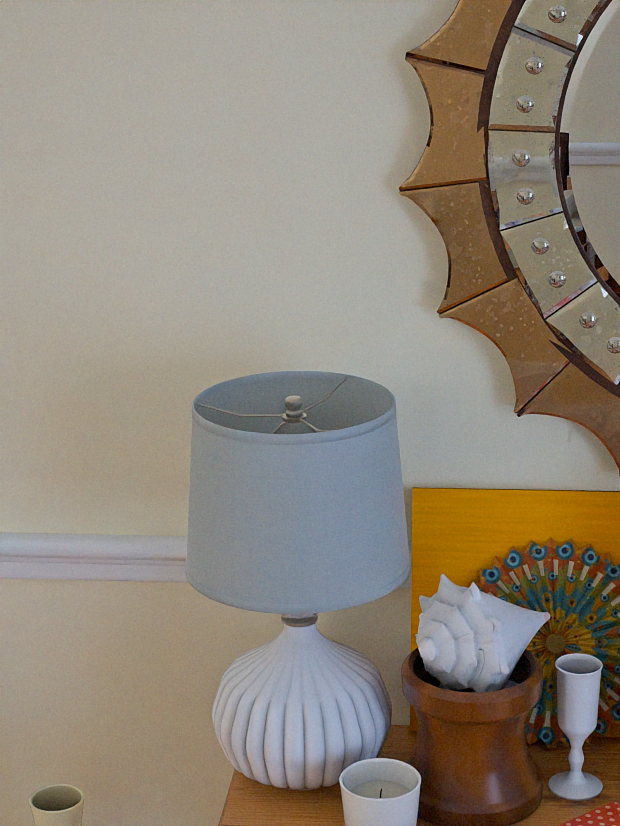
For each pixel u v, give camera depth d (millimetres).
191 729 2352
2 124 2119
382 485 1939
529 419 2166
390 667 2293
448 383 2163
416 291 2130
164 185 2122
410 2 2024
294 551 1907
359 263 2127
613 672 2160
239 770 2073
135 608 2305
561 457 2177
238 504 1912
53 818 2199
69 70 2090
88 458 2245
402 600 2261
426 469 2201
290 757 2005
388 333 2151
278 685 2028
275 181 2106
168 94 2087
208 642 2309
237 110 2084
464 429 2179
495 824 1993
